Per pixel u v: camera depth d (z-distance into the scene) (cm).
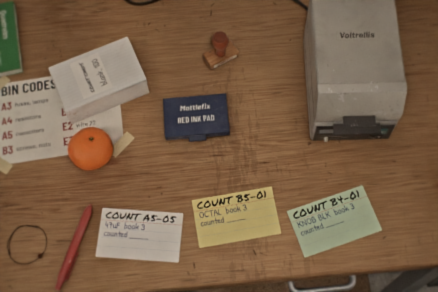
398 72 91.5
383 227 96.9
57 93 107.0
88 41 110.6
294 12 111.7
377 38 93.7
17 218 99.0
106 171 101.5
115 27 111.5
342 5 96.0
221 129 102.1
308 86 102.3
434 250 95.3
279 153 101.9
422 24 110.1
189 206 99.0
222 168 101.2
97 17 112.4
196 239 97.0
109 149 99.3
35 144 103.6
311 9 96.3
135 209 99.0
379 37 93.8
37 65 109.1
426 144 101.7
